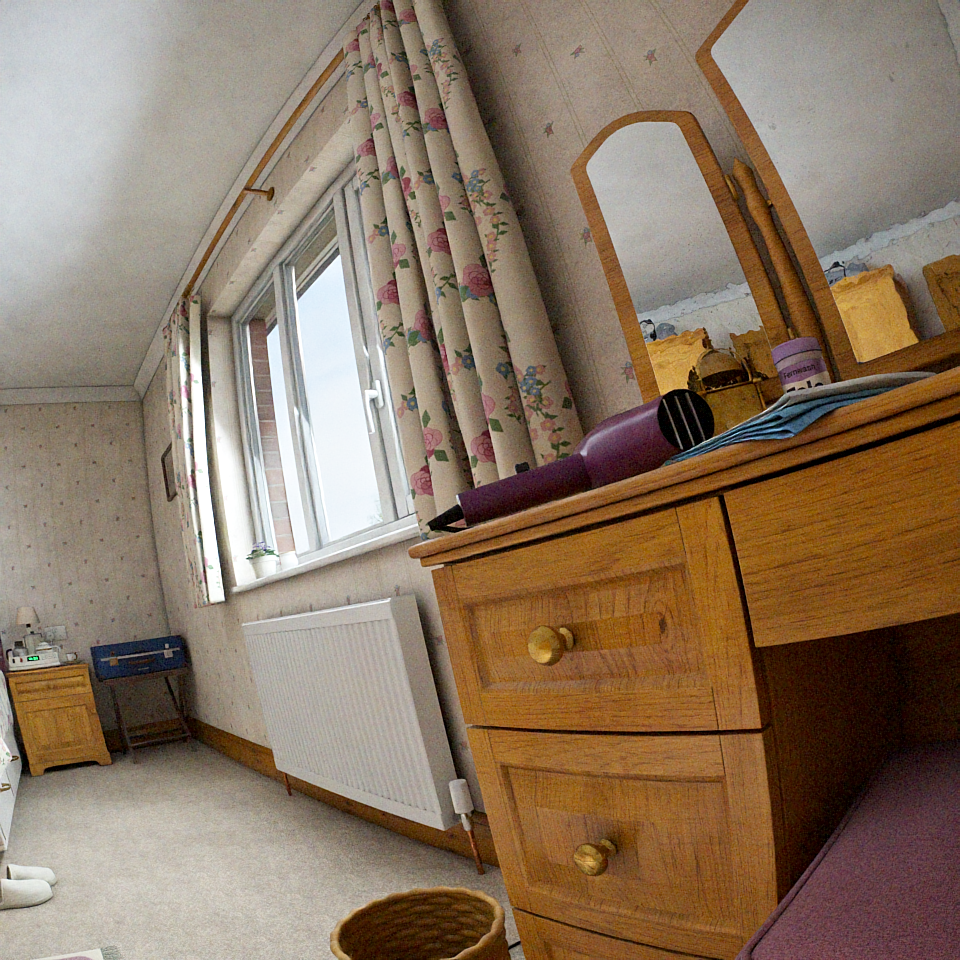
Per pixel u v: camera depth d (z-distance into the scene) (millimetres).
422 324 1149
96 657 2828
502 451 960
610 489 444
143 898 1147
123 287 2595
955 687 563
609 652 470
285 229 2127
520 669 549
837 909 251
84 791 2186
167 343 2661
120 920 1005
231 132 1849
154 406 3506
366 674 1458
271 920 1073
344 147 1752
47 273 2226
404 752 1362
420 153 1121
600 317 1012
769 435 338
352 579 1670
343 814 1813
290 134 1886
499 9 1121
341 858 1435
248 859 1452
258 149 1975
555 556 504
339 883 1271
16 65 1110
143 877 1285
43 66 1176
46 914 959
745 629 381
